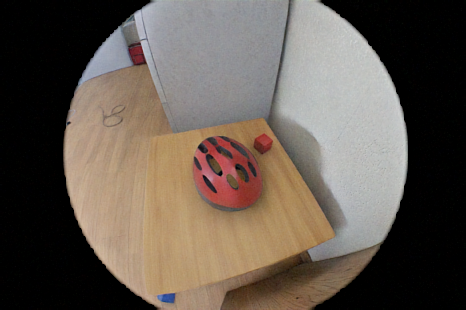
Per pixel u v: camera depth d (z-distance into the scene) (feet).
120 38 5.490
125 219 2.203
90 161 2.925
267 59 1.443
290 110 1.614
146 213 1.089
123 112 4.065
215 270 0.870
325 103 1.125
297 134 1.585
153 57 1.152
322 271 0.923
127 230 2.097
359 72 0.789
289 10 1.184
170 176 1.304
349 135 0.976
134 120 3.810
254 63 1.442
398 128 0.637
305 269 1.306
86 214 2.183
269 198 1.182
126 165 2.878
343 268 0.730
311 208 1.126
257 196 0.983
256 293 1.044
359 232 0.999
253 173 1.019
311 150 1.418
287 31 1.314
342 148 1.059
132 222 2.181
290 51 1.362
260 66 1.482
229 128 1.714
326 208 1.350
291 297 0.641
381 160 0.778
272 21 1.183
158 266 0.867
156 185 1.245
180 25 1.040
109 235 2.019
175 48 1.155
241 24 1.150
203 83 1.456
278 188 1.238
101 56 5.645
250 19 1.135
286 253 0.931
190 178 1.293
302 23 1.101
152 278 0.818
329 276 0.718
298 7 1.067
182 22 1.028
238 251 0.944
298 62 1.300
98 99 4.658
